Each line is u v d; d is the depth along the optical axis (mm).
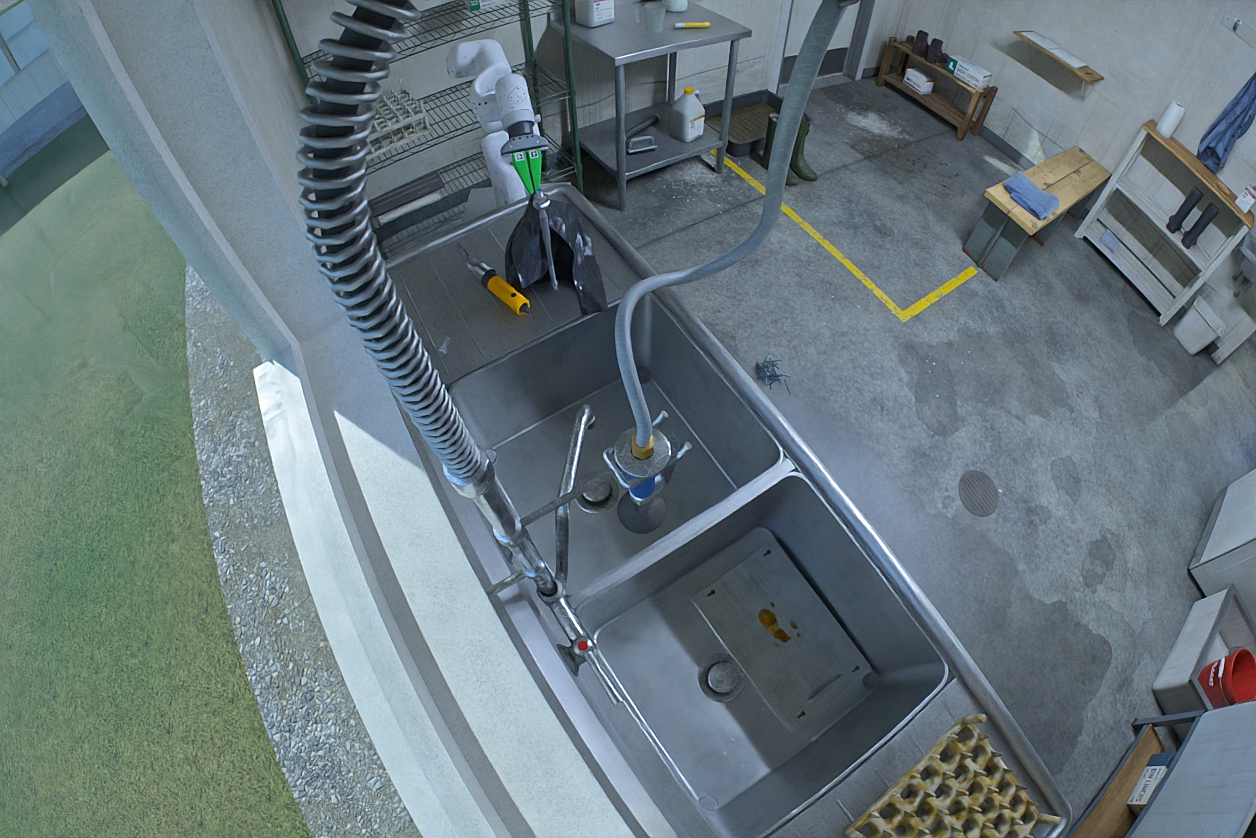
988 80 2937
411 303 1296
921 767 740
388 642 527
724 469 1398
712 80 3033
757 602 1213
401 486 668
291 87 1771
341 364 766
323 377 755
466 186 2748
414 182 2473
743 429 1195
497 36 2150
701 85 3026
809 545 1160
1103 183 2618
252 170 543
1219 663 1261
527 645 672
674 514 1348
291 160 885
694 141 2713
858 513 991
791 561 1278
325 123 151
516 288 1310
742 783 1018
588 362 1400
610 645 1189
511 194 1548
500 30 2132
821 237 2665
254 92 672
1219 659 1289
